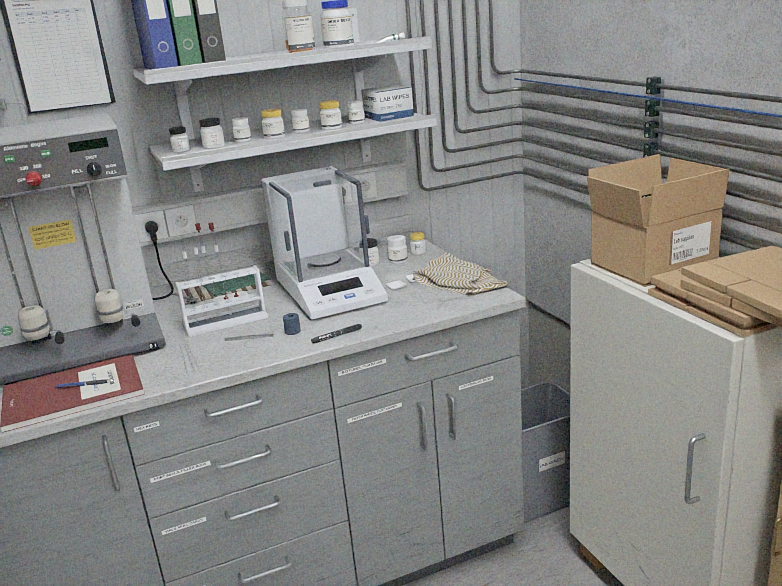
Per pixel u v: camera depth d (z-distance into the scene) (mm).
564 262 2668
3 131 1828
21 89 2063
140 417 1738
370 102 2297
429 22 2461
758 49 1736
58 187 1735
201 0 1896
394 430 2037
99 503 1766
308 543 2044
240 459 1844
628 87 2163
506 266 2894
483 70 2592
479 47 2520
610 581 2265
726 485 1679
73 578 1801
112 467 1711
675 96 2005
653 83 2015
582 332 2034
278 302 2151
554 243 2699
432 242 2730
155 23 1871
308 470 1968
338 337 1900
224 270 2436
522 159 2768
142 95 2189
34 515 1713
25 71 2040
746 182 1853
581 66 2336
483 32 2547
